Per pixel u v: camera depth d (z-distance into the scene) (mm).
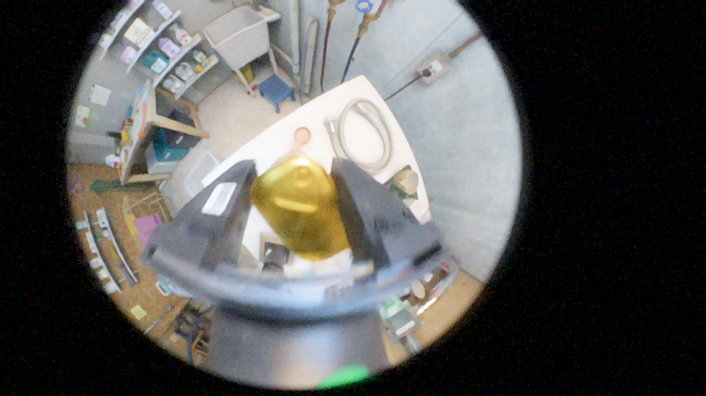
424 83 234
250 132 1391
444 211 333
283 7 455
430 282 251
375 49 320
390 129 344
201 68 865
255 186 82
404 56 236
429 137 332
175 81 769
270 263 268
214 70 1140
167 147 1010
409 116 390
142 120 515
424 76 186
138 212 840
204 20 490
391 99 434
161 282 500
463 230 183
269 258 287
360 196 60
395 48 242
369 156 366
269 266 252
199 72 886
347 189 68
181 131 952
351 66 515
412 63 227
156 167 1034
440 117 240
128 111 517
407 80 295
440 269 262
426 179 435
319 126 374
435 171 358
